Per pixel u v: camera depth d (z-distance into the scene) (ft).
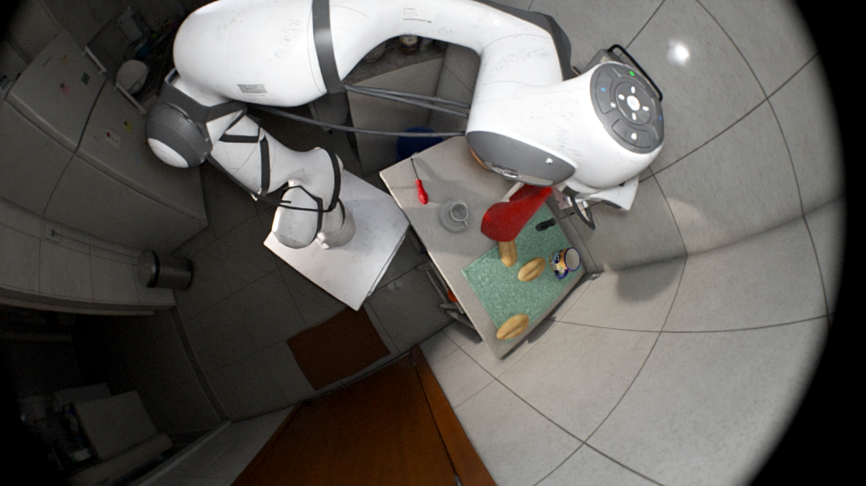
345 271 2.538
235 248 4.445
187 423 2.472
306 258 2.539
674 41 0.545
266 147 1.107
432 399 1.991
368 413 2.278
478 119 0.587
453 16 0.519
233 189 4.896
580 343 1.466
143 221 2.721
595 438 0.546
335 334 4.109
